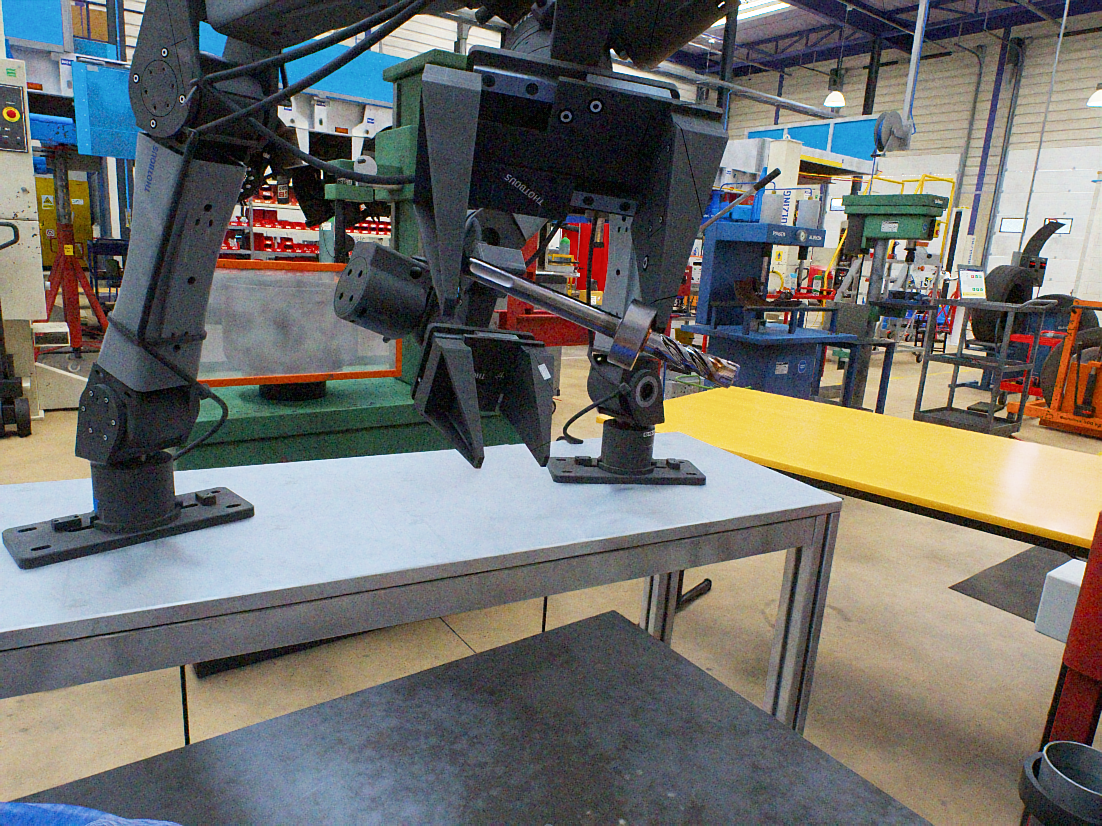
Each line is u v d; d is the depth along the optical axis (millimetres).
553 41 334
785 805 381
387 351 7424
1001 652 2275
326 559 604
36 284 3827
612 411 874
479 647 2122
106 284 12352
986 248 19741
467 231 612
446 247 295
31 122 4077
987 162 19582
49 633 483
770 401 2317
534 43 360
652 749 418
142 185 516
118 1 9709
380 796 369
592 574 696
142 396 579
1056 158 18189
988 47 19312
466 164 296
